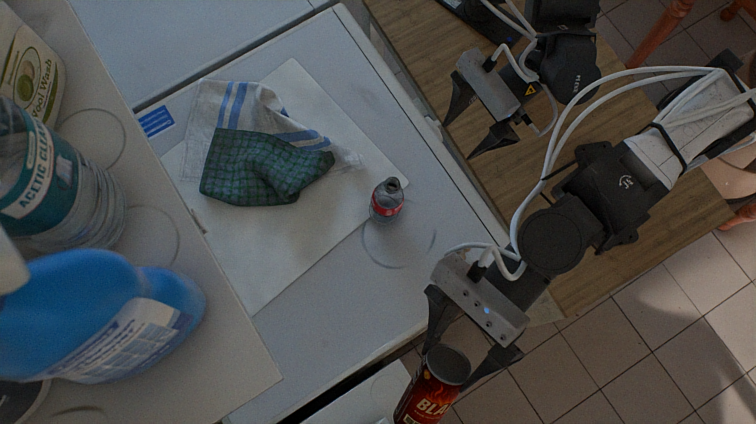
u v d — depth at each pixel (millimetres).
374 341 938
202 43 1075
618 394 1730
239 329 481
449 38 1159
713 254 1838
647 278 1819
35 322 292
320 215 989
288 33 1080
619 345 1767
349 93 1050
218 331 480
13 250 244
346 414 908
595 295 1029
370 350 934
